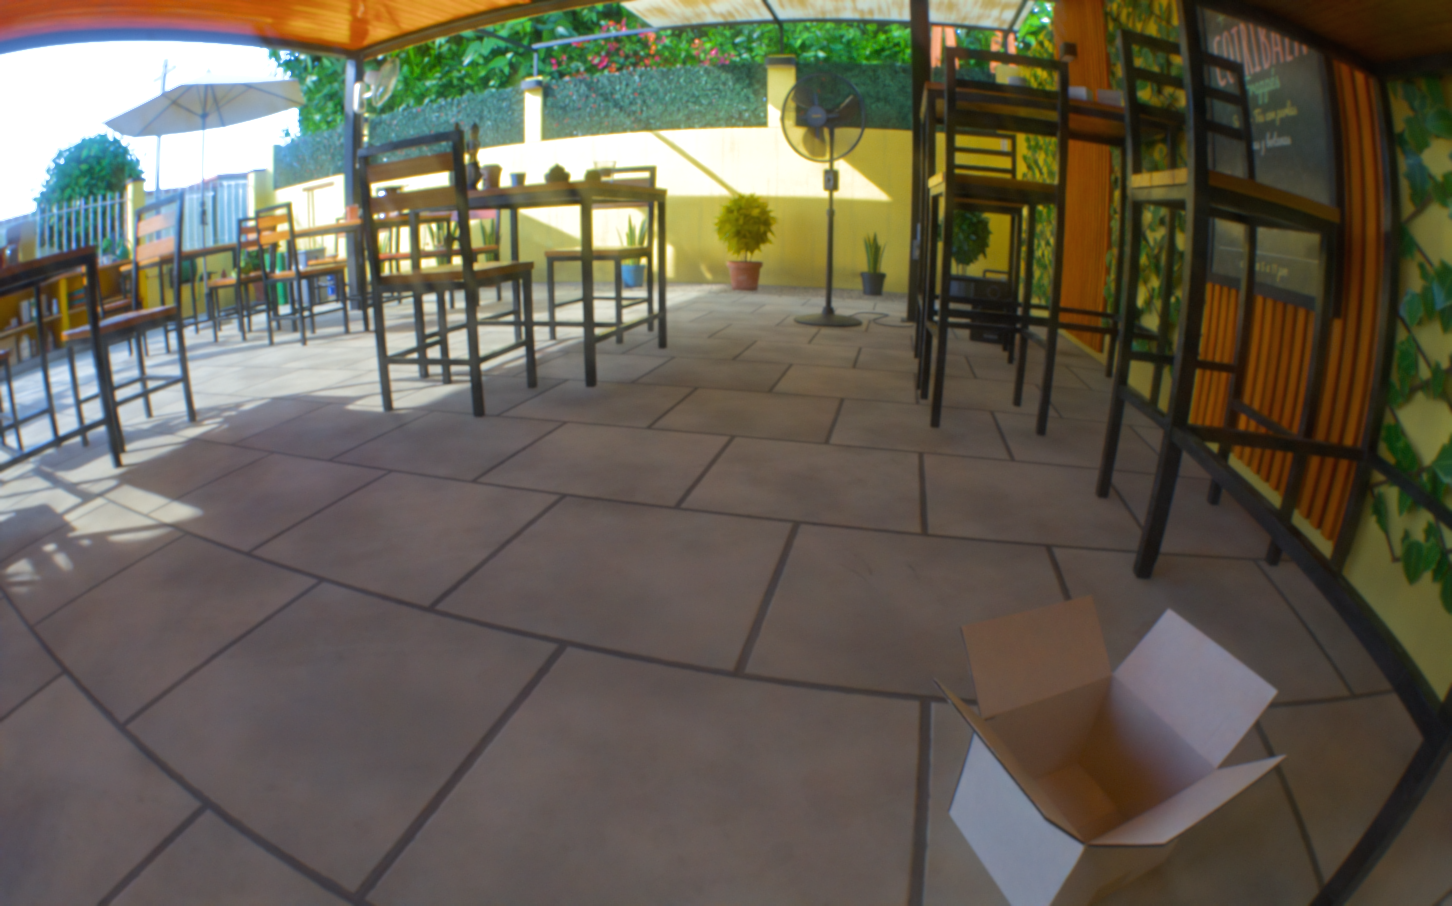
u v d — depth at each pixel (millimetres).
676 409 2094
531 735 742
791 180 5787
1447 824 277
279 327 4268
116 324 1586
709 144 5866
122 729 595
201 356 3451
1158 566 1091
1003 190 1674
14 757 436
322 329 4146
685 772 695
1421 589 649
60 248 9850
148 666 737
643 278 5883
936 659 886
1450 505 586
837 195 5724
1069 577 1080
